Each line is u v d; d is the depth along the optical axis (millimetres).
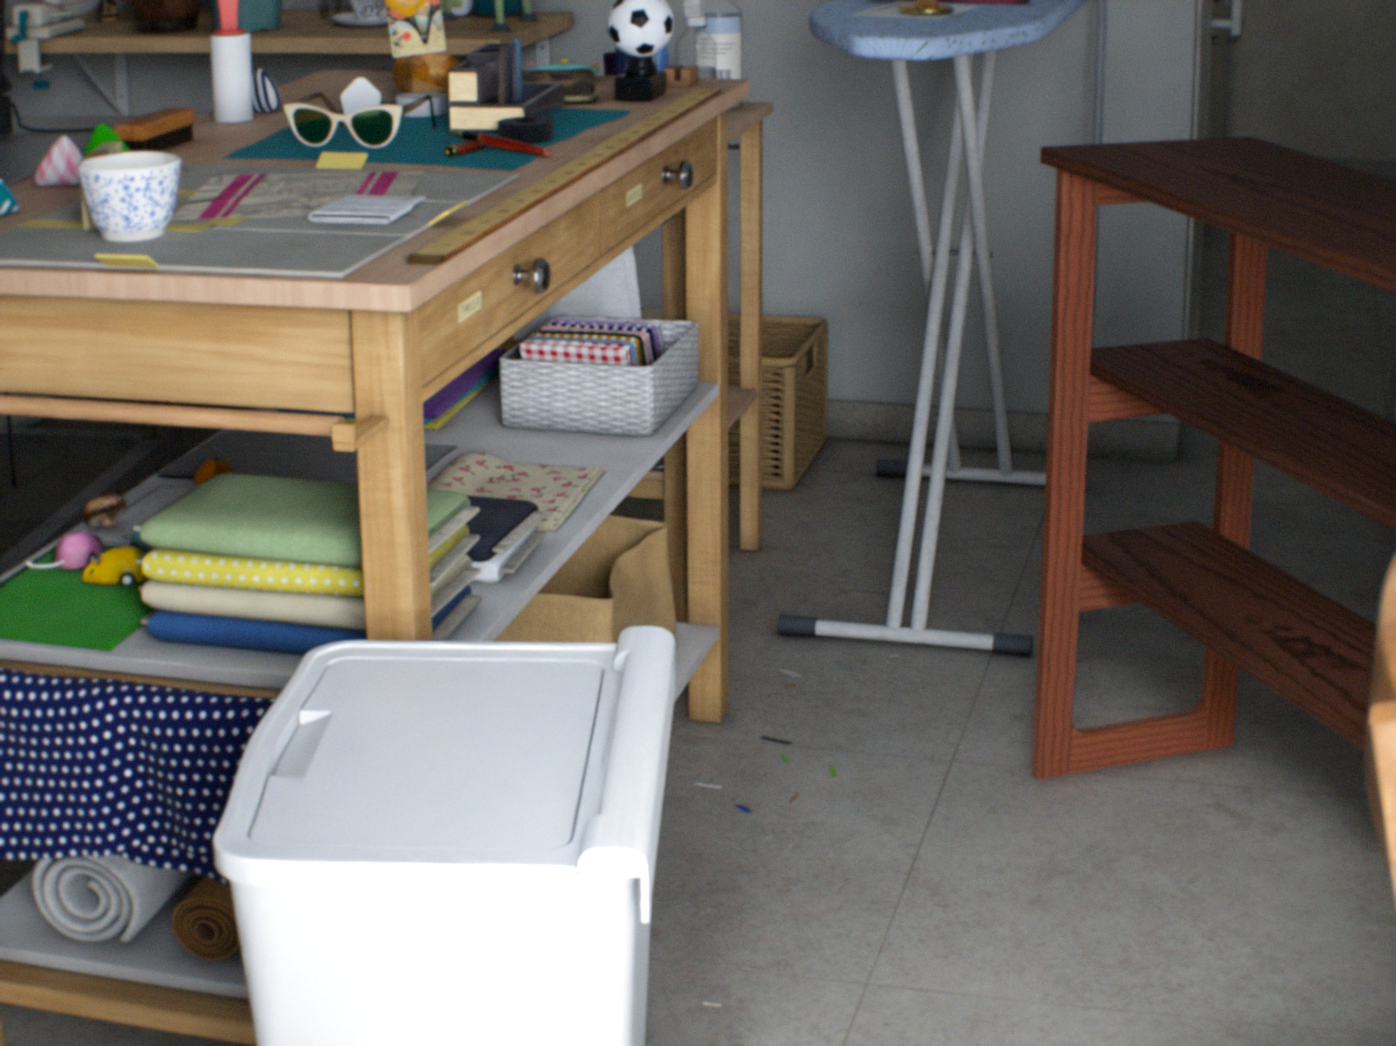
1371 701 1183
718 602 3167
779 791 3018
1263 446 2540
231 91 2728
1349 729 2437
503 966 1606
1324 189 2589
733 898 2743
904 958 2603
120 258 1971
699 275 3032
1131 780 3035
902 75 3356
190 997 2273
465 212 2198
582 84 2838
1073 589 2971
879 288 4388
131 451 3959
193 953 2313
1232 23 4703
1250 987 2523
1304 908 2692
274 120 2743
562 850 1598
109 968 2303
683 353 2955
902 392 4440
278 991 1622
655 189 2701
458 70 2604
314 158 2485
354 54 4498
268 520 2181
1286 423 2624
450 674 1895
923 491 4178
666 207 2753
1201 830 2893
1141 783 3026
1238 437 2583
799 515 4056
